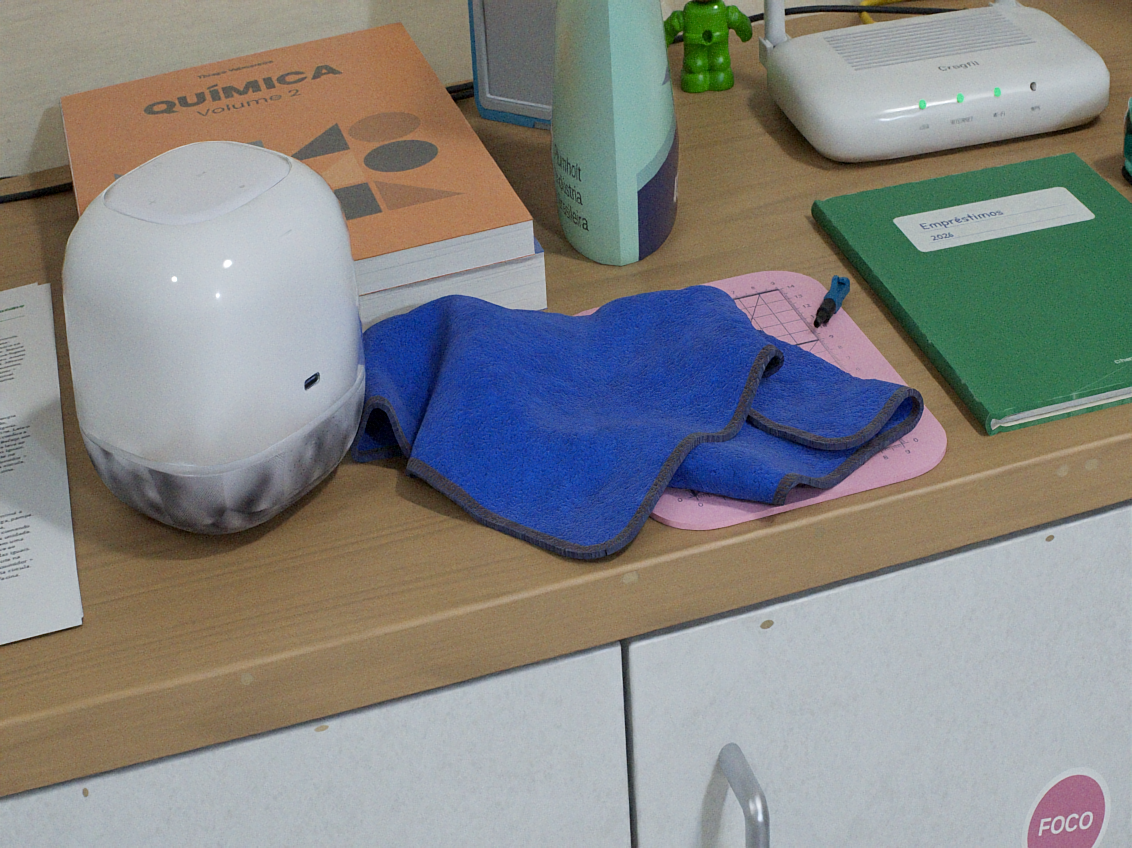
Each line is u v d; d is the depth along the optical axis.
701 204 1.009
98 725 0.701
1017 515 0.788
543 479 0.781
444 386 0.808
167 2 1.133
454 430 0.793
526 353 0.825
